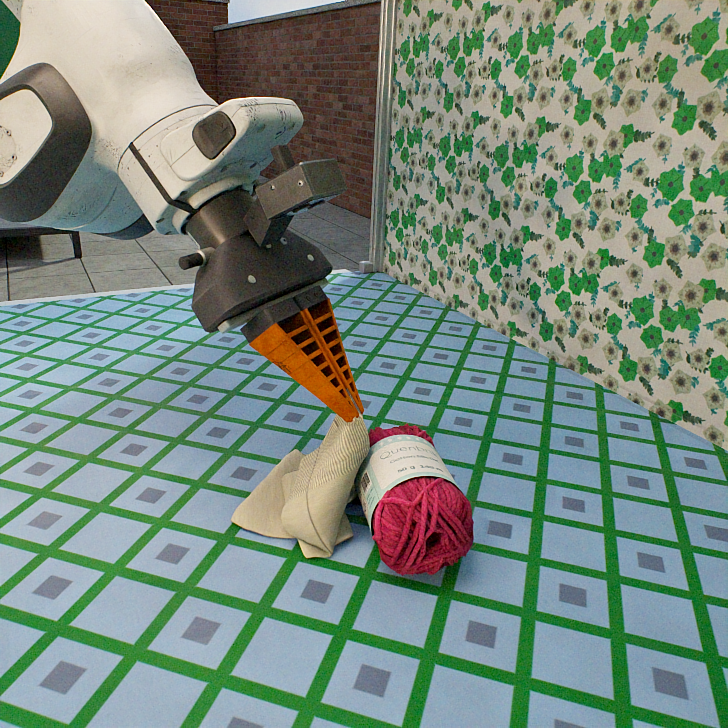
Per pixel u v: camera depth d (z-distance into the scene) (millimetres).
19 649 367
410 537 409
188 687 349
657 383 672
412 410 661
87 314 883
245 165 441
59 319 860
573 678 365
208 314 410
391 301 997
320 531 441
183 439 588
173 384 693
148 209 435
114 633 380
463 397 695
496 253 869
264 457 566
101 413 626
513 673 366
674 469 578
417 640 385
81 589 411
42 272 4175
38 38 427
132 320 869
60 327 833
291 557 448
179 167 412
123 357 753
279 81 7918
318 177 400
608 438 625
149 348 782
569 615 409
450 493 416
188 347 790
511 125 807
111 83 417
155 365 736
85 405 640
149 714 333
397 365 767
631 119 652
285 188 401
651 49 620
